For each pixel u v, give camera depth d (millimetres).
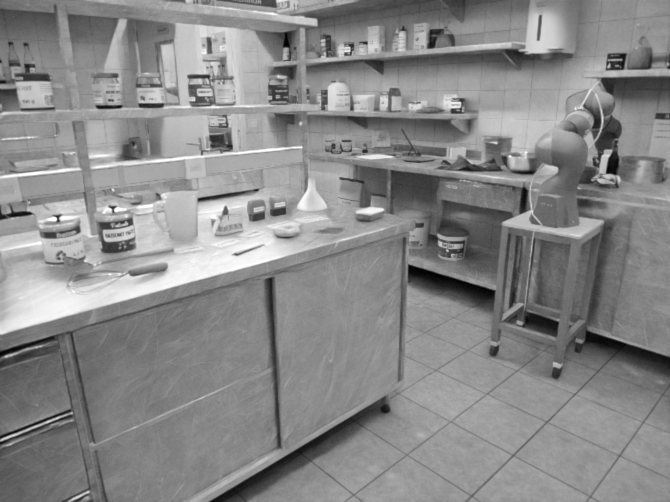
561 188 2320
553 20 2921
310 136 5137
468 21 3567
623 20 2848
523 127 3442
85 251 1547
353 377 1910
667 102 2779
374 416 2176
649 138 2887
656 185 2611
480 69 3583
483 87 3597
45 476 1144
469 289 3589
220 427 1546
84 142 1620
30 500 1131
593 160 3012
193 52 3537
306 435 1794
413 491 1757
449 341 2834
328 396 1831
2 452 1039
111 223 1485
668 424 2091
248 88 4957
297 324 1638
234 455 1613
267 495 1744
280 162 2195
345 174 4875
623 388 2358
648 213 2332
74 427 1137
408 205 4369
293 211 2061
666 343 2395
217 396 1511
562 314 2343
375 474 1839
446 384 2412
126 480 1355
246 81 4923
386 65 4206
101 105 1677
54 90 3784
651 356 2644
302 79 2173
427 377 2474
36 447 1115
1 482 1078
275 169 5410
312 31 4775
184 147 3938
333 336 1776
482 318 3122
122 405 1299
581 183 2661
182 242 1635
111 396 1272
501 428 2087
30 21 3573
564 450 1950
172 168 1855
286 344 1623
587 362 2594
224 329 1474
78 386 1221
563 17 2917
